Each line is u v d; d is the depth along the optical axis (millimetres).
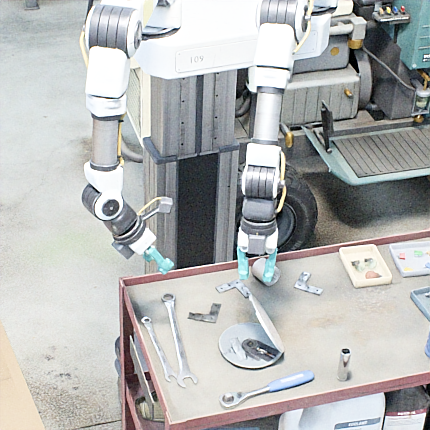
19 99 4503
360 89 3685
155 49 2059
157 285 2254
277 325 2163
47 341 3281
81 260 3618
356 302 2233
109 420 3022
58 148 4196
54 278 3533
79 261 3613
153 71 2090
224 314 2185
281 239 3537
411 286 2283
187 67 2082
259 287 2261
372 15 3564
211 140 2540
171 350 2091
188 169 2558
